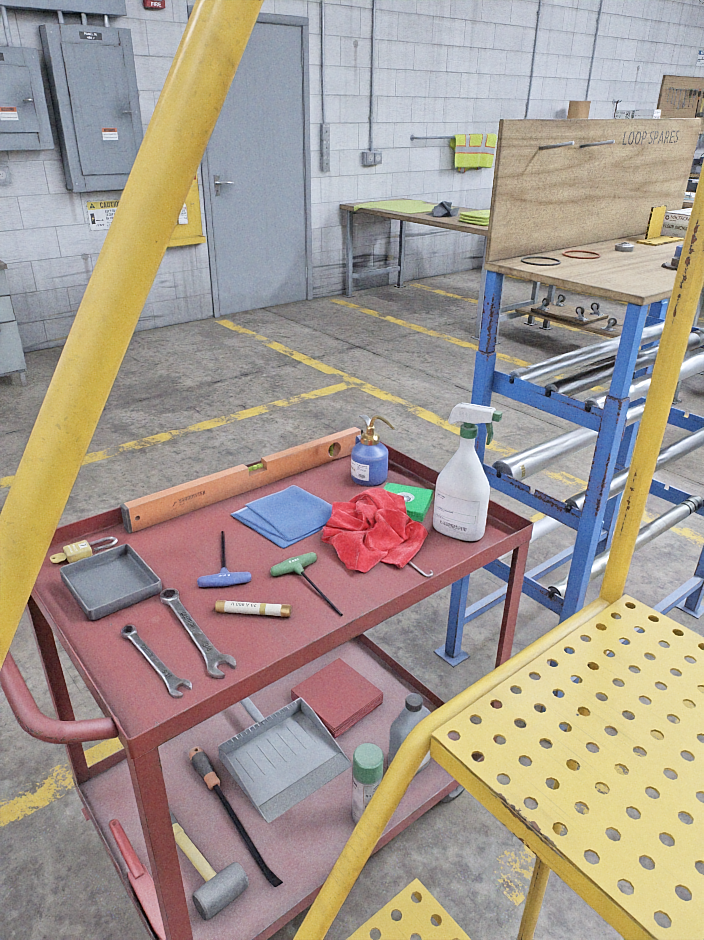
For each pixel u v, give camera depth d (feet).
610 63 24.443
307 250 19.285
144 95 15.043
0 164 13.825
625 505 2.678
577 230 5.768
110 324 1.044
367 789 4.697
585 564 5.345
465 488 4.212
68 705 4.825
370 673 6.228
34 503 1.080
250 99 16.612
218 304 18.153
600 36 23.575
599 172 5.654
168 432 11.886
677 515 6.965
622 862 1.873
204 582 3.912
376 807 2.289
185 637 3.573
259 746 5.494
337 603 3.831
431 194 21.448
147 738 2.914
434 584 3.895
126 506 4.360
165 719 3.097
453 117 20.820
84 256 15.542
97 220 15.415
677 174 6.425
